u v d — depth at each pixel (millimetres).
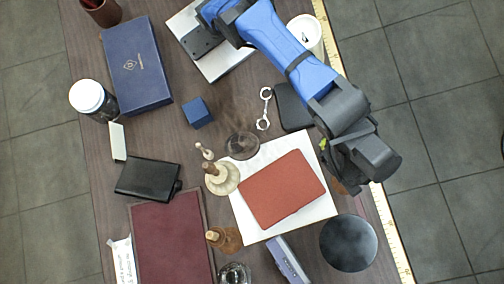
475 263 1935
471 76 2097
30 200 2299
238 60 1268
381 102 2133
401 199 2029
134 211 1225
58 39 2470
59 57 2447
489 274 1920
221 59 1277
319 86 795
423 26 2179
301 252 1149
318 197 1167
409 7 2209
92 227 2220
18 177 2335
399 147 2077
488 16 2143
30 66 2461
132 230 1220
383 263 1115
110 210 1249
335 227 902
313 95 793
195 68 1300
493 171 1999
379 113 2123
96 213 1254
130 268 1207
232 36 883
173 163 1235
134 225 1217
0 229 2290
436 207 2001
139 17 1310
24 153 2358
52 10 2512
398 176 2051
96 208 1257
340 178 925
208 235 1003
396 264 1110
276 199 1171
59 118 2371
